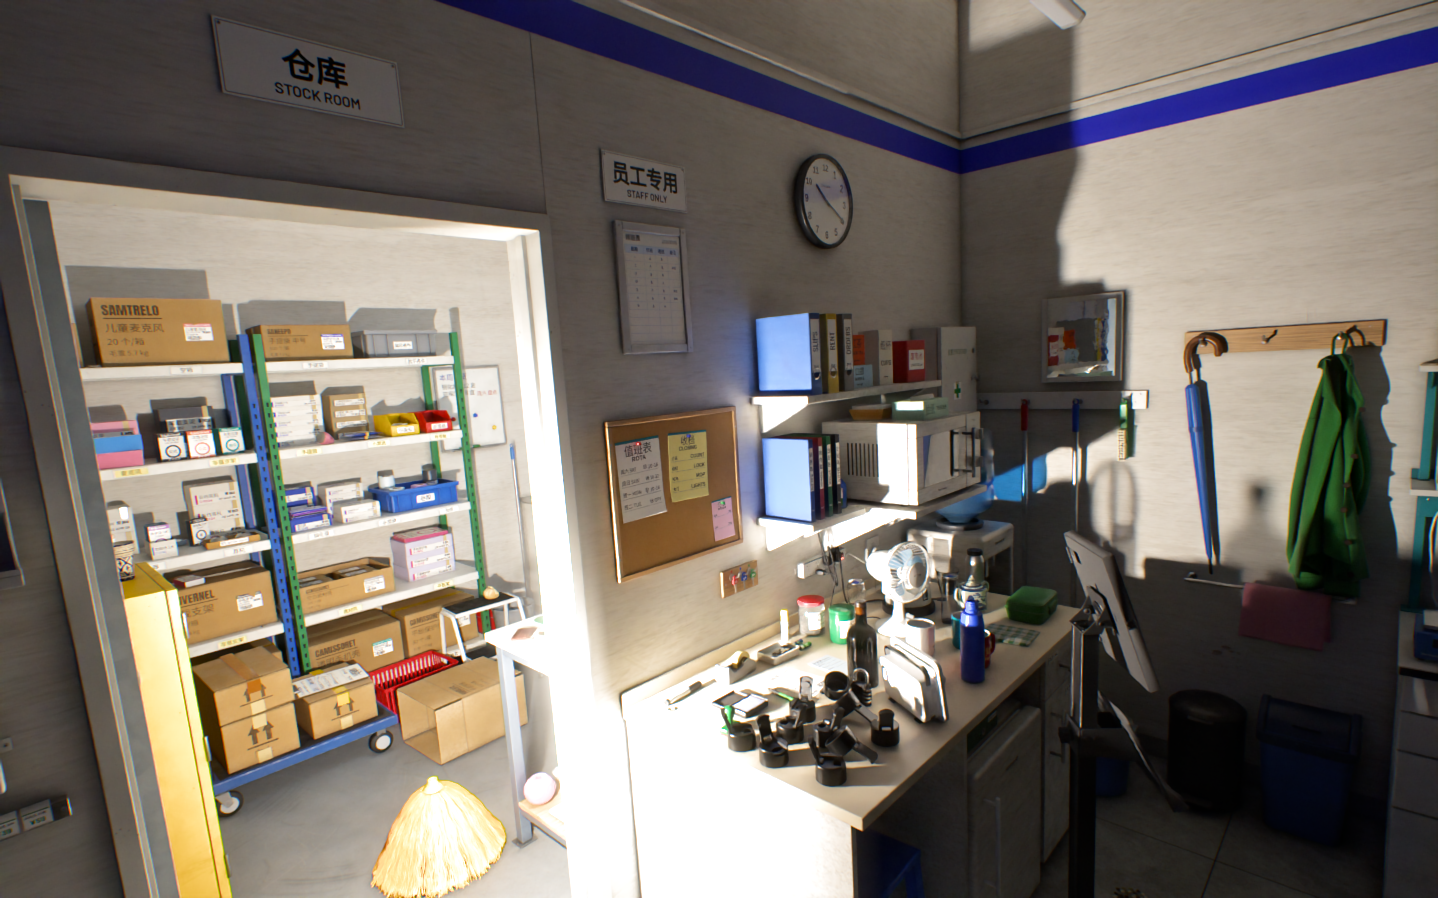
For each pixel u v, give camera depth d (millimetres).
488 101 1530
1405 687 1936
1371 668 2413
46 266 1140
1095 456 2910
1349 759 2261
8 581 934
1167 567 2790
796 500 2167
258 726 2944
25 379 1032
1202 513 2634
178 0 1143
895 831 1975
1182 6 2499
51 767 1086
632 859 1957
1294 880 2218
